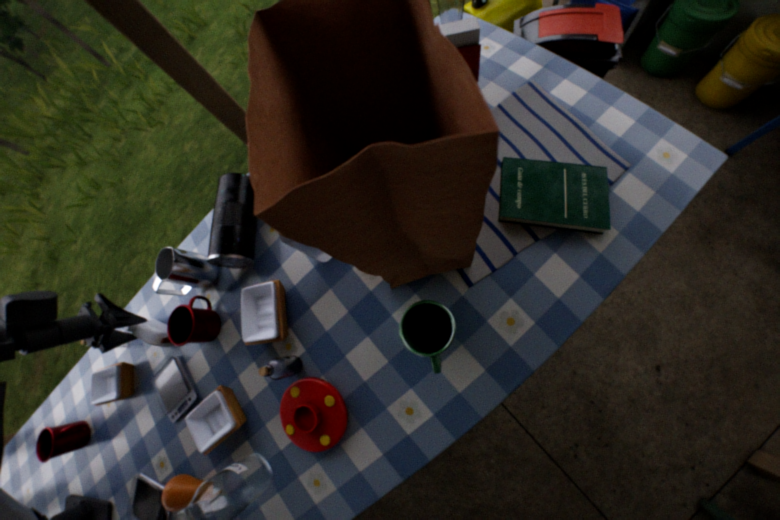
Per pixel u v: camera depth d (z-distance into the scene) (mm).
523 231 459
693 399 865
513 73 546
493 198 486
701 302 936
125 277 1797
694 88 1144
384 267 360
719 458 796
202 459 492
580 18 830
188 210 1782
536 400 1009
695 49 1008
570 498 886
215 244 488
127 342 559
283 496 438
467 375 426
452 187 191
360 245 262
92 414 594
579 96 497
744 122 1047
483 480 976
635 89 1218
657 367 925
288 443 462
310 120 314
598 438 917
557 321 413
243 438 483
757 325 863
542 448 959
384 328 476
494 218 477
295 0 217
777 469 687
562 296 420
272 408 485
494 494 953
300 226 186
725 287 924
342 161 407
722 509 756
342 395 463
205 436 469
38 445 519
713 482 783
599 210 411
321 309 511
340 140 416
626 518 823
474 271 463
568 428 953
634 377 938
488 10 1092
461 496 978
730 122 1064
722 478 779
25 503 581
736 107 1072
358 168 164
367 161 165
